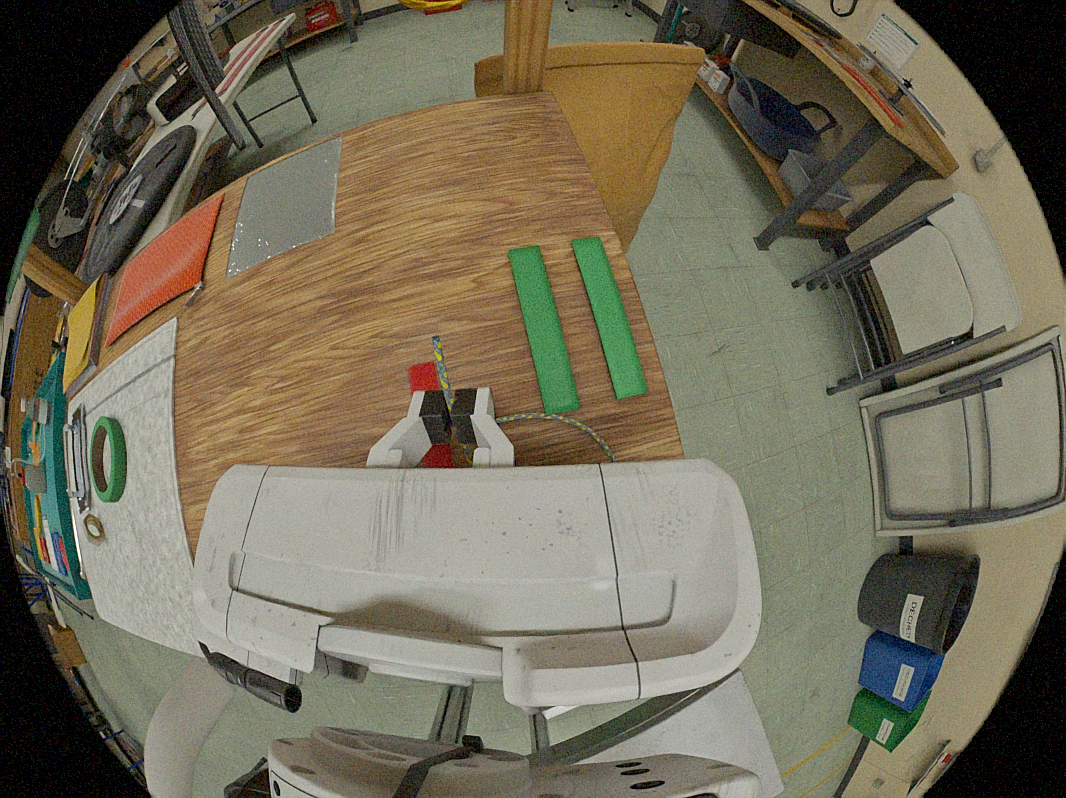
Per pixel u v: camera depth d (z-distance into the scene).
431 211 0.287
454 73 1.346
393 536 0.105
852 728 0.959
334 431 0.256
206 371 0.254
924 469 0.885
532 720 0.823
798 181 1.003
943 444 0.785
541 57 0.270
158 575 0.214
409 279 0.276
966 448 0.663
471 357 0.270
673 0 0.858
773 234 1.155
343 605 0.092
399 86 1.318
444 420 0.155
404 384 0.265
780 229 1.113
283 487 0.117
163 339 0.250
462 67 1.359
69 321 0.200
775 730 0.976
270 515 0.109
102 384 0.233
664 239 1.238
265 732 0.842
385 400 0.262
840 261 1.019
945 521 0.750
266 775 0.078
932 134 0.395
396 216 0.285
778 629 1.055
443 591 0.097
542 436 0.265
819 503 1.134
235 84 0.454
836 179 0.759
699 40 1.314
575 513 0.109
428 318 0.273
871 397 1.129
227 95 0.443
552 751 0.304
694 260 1.234
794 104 1.089
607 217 0.295
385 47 1.397
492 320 0.275
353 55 1.382
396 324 0.271
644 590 0.095
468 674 0.081
